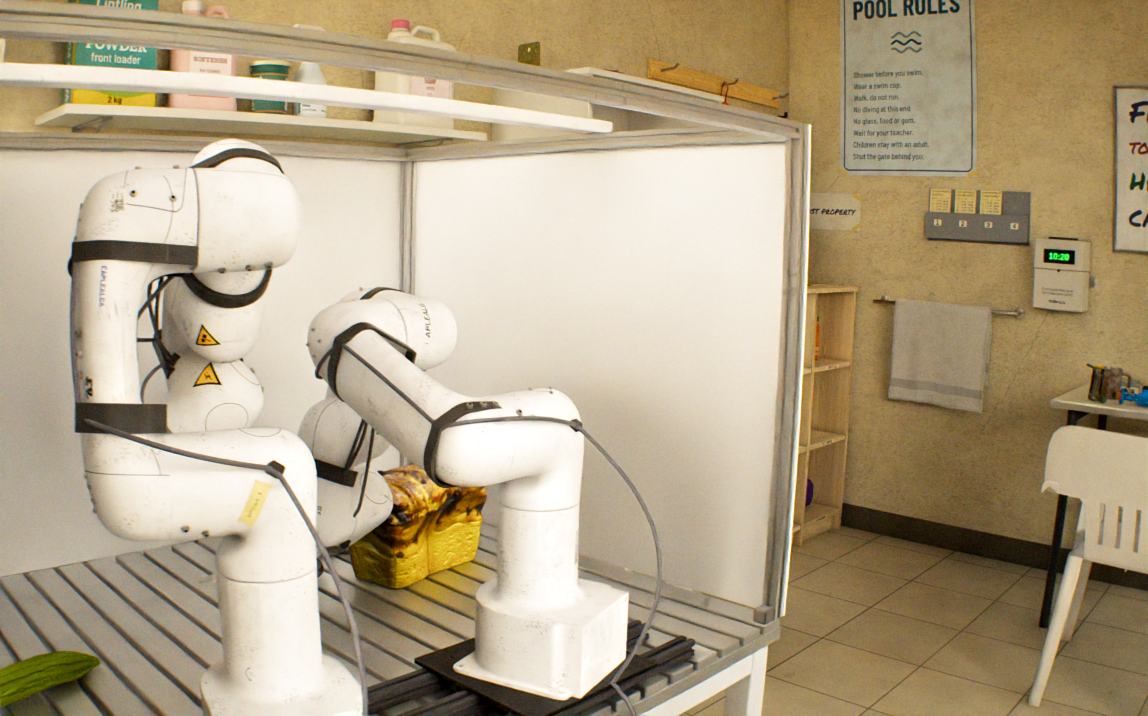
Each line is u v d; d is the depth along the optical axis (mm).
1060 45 3063
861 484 3834
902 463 3696
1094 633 2672
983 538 3462
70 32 492
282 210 697
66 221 1187
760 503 1165
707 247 1190
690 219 1204
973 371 3361
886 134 3615
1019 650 2599
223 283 793
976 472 3470
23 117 1821
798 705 2344
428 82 2377
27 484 1182
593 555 1370
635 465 1302
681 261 1220
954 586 3164
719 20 3515
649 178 1244
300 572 707
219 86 873
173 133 2085
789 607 3022
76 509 1238
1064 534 3223
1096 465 2074
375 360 885
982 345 3328
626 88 839
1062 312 3181
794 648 2702
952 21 3352
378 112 2386
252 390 880
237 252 691
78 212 1198
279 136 2287
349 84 2412
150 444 617
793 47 3871
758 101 3719
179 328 831
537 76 767
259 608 692
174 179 665
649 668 957
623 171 1273
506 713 910
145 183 653
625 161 1270
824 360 3785
